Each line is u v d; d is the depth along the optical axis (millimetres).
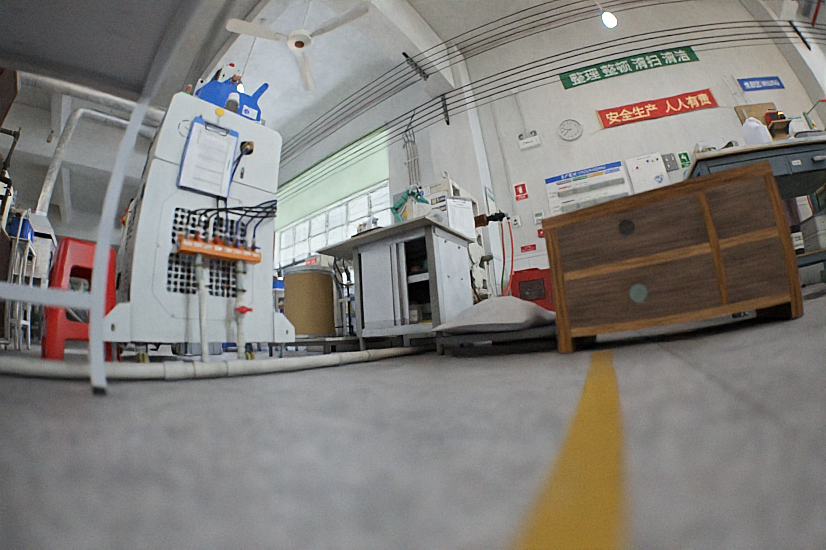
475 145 3535
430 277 1666
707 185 687
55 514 64
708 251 690
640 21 2605
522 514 152
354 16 2031
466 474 225
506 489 190
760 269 557
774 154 777
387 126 4907
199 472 206
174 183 942
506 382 634
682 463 148
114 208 490
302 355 2341
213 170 1067
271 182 1340
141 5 309
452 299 1754
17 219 871
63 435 179
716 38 1966
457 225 2274
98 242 455
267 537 132
